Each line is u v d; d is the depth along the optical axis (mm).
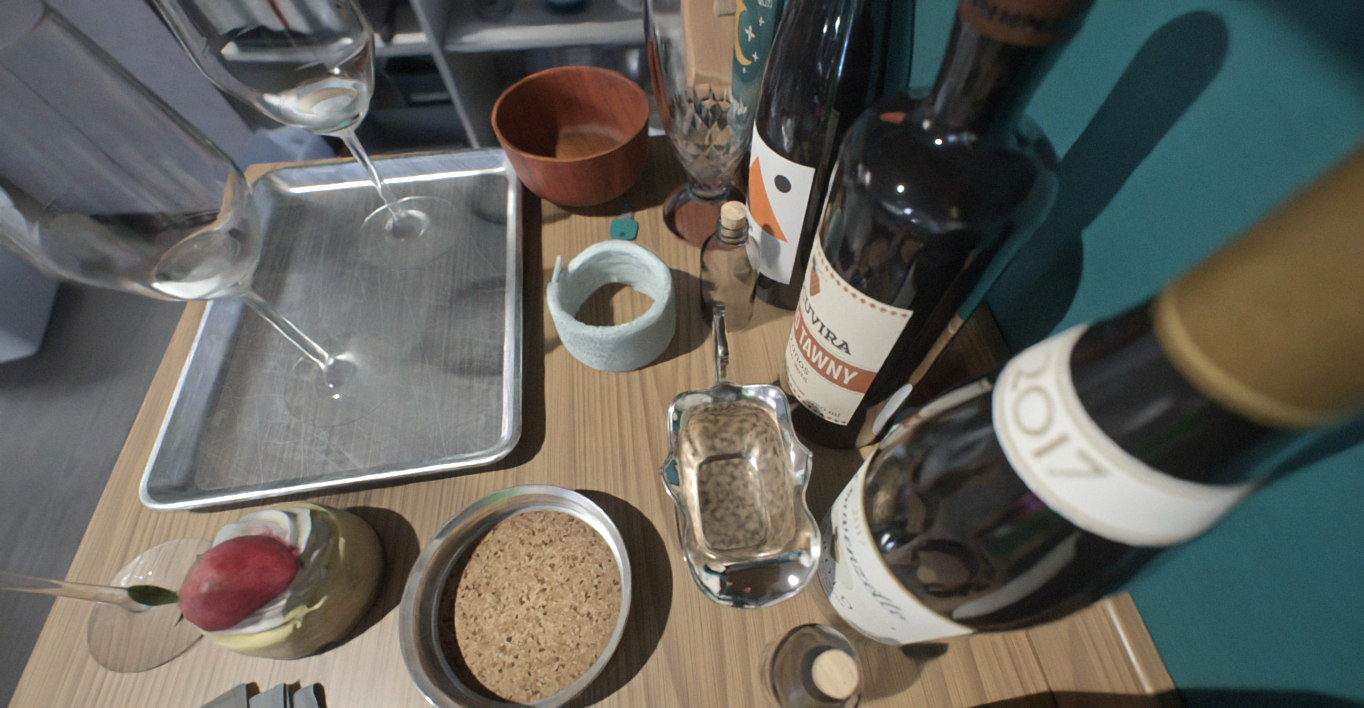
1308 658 170
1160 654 224
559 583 296
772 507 302
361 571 281
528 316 392
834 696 187
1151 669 220
